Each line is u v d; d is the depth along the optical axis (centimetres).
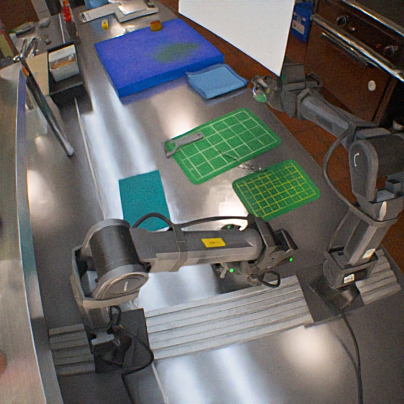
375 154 38.9
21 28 191.5
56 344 68.4
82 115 122.1
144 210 93.1
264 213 89.5
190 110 117.7
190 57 131.5
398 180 43.4
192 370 67.5
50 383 32.6
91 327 47.9
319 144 214.6
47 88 137.2
